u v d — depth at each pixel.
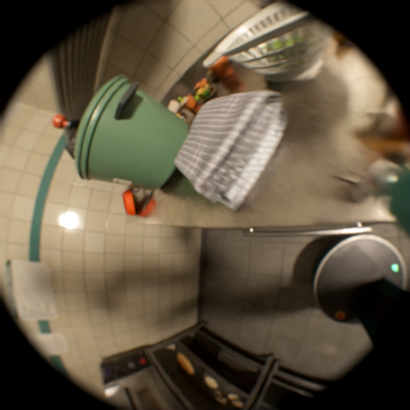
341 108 0.070
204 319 1.126
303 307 0.538
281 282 0.727
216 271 1.191
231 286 1.025
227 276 1.086
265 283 0.814
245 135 0.112
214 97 0.286
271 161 0.147
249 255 0.985
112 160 0.200
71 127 0.140
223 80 0.275
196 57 0.277
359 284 0.243
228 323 0.910
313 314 0.465
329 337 0.304
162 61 0.283
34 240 0.288
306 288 0.578
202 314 1.167
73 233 0.488
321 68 0.075
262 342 0.616
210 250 1.310
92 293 0.489
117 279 0.647
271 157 0.148
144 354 0.477
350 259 0.316
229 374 0.488
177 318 0.925
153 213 0.400
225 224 0.186
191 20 0.128
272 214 0.137
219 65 0.216
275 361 0.453
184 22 0.134
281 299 0.678
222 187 0.140
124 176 0.252
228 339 0.836
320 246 0.594
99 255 0.595
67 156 0.464
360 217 0.062
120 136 0.178
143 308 0.724
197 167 0.168
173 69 0.329
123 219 0.763
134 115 0.177
